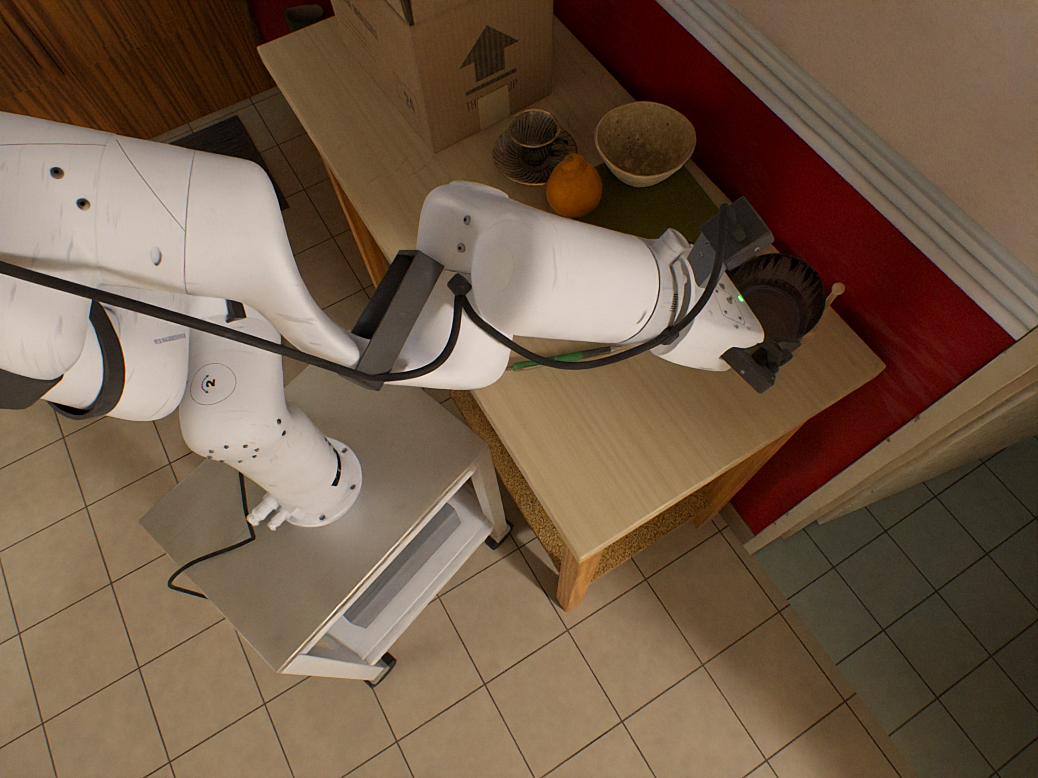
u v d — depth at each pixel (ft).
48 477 5.060
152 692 4.413
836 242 2.481
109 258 1.155
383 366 1.356
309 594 2.755
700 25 2.514
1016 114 1.698
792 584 4.612
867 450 2.941
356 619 3.596
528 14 2.646
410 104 2.845
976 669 4.362
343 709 4.345
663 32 2.760
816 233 2.550
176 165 1.172
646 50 2.921
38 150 1.082
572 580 3.331
